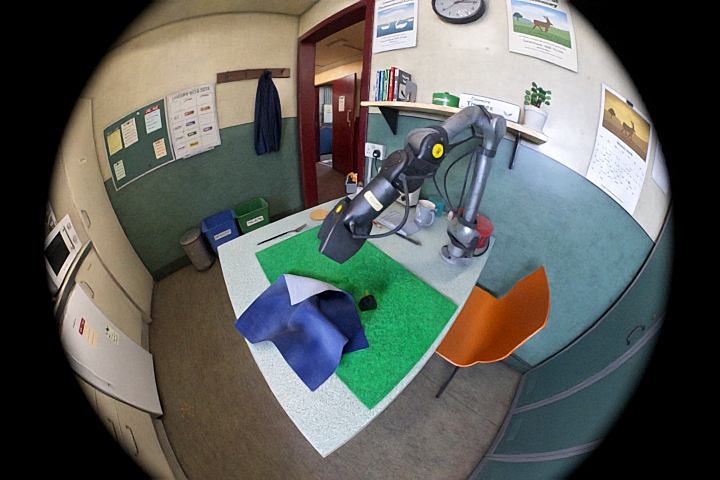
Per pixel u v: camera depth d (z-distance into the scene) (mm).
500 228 691
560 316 503
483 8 202
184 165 1017
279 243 615
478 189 424
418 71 627
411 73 657
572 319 441
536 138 339
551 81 238
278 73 1145
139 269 852
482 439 452
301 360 315
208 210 1377
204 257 1319
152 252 1020
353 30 1234
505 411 551
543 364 564
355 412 242
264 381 760
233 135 1229
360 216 358
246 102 1139
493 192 659
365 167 1196
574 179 344
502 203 644
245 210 1657
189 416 408
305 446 499
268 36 834
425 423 615
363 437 570
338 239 362
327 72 2781
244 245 600
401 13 448
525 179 523
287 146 1675
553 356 519
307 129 1639
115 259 519
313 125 1657
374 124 981
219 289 1229
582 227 364
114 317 346
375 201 340
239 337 950
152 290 1018
